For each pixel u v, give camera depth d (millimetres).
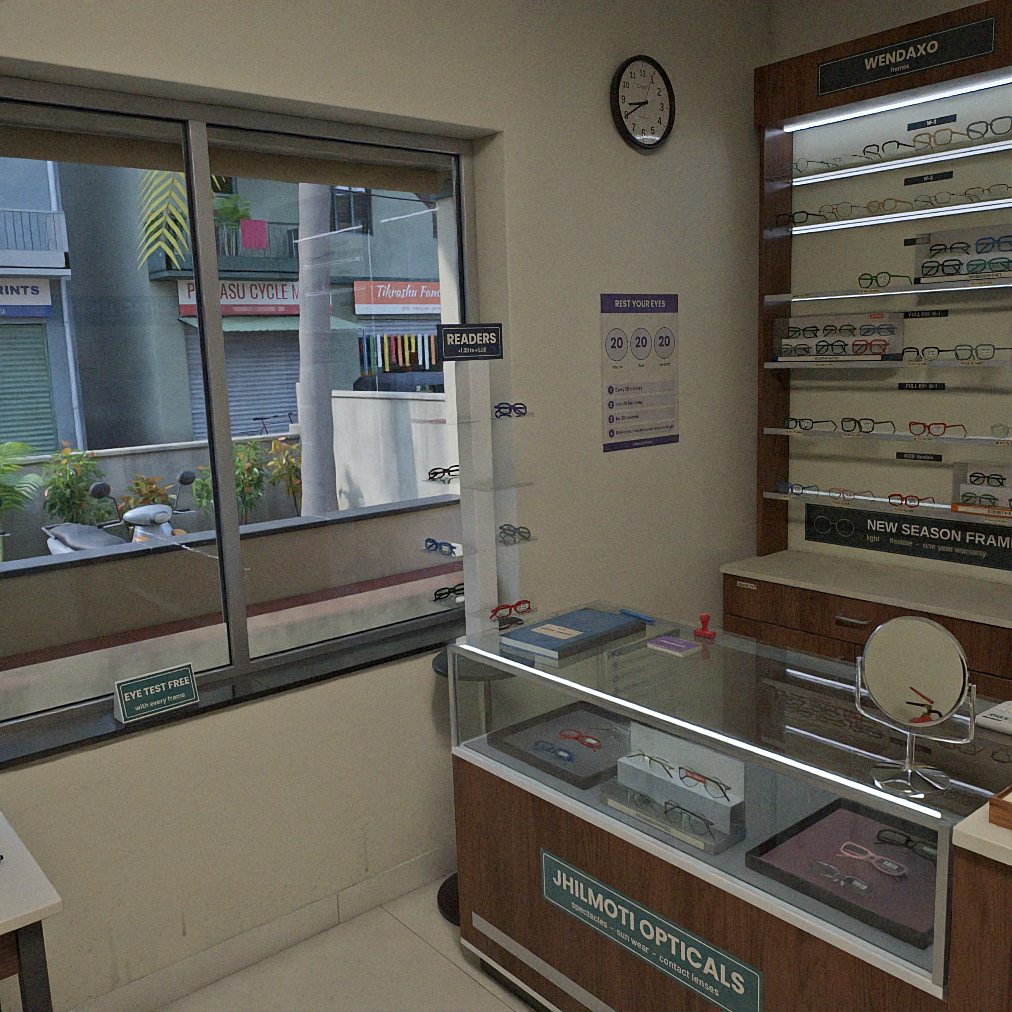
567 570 3272
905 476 3468
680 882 1907
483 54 2829
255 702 2570
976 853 1426
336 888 2799
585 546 3316
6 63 2084
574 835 2143
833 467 3687
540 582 3197
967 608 2982
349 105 2567
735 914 1807
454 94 2778
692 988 1920
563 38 3019
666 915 1950
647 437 3459
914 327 3370
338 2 2516
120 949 2401
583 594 3334
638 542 3490
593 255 3198
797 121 3459
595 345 3247
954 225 3219
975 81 2989
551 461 3172
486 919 2460
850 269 3527
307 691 2669
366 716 2804
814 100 3315
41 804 2243
